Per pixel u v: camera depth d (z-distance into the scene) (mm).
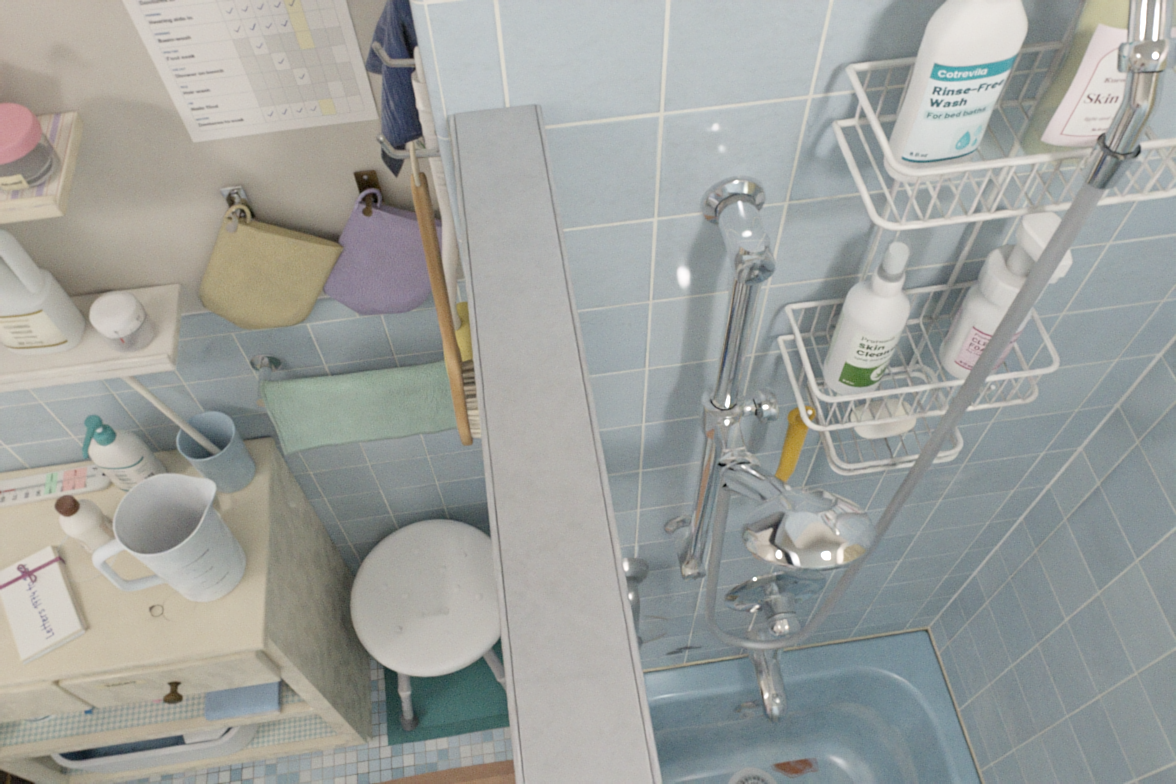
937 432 831
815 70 674
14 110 963
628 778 420
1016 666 1540
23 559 1510
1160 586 1147
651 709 1822
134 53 1008
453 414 1531
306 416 1475
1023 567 1473
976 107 613
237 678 1558
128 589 1413
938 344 1003
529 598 466
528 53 627
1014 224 853
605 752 426
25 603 1470
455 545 1914
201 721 1817
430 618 1833
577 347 549
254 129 1109
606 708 437
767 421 928
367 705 2145
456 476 1869
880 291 780
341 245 1256
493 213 606
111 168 1129
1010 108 732
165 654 1439
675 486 1195
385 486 1861
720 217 755
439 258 850
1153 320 1026
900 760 1919
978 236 860
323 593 1876
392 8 876
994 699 1635
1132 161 552
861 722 1978
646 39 631
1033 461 1290
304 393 1432
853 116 715
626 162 721
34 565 1504
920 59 595
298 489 1790
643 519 1264
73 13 961
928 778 1812
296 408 1454
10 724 1821
